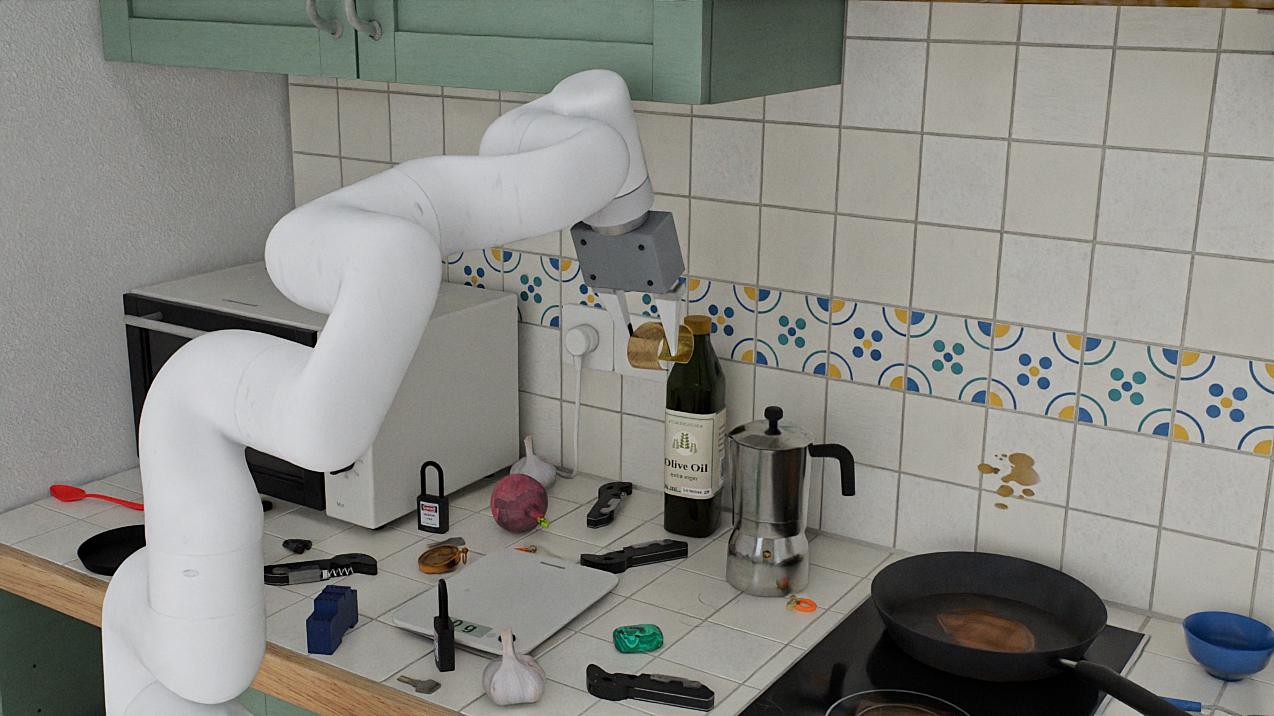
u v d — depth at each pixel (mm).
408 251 1023
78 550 1645
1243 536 1471
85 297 1860
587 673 1374
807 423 1728
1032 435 1573
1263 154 1379
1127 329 1489
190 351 1056
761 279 1718
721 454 1730
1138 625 1521
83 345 1869
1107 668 1285
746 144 1688
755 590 1574
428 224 1114
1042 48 1472
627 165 1230
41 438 1837
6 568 1667
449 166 1142
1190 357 1459
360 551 1687
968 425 1612
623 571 1636
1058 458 1562
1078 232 1494
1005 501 1608
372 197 1090
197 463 1020
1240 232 1407
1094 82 1451
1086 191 1480
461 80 1498
